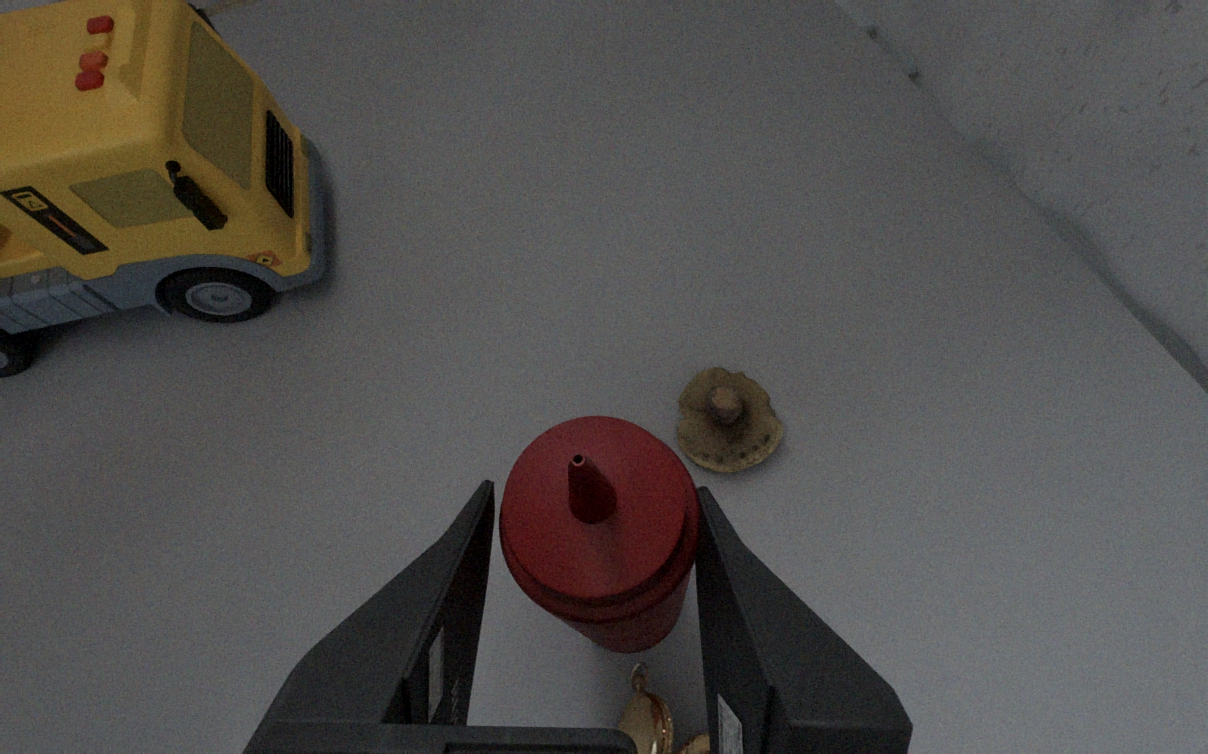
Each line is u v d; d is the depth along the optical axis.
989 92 0.409
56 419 0.380
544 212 0.427
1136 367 0.356
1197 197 0.323
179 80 0.309
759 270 0.398
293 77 0.499
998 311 0.376
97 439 0.373
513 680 0.305
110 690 0.314
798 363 0.369
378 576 0.330
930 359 0.365
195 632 0.323
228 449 0.365
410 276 0.411
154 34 0.306
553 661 0.308
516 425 0.362
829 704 0.109
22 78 0.297
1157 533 0.318
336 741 0.099
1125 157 0.354
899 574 0.316
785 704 0.109
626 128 0.456
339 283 0.411
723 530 0.157
